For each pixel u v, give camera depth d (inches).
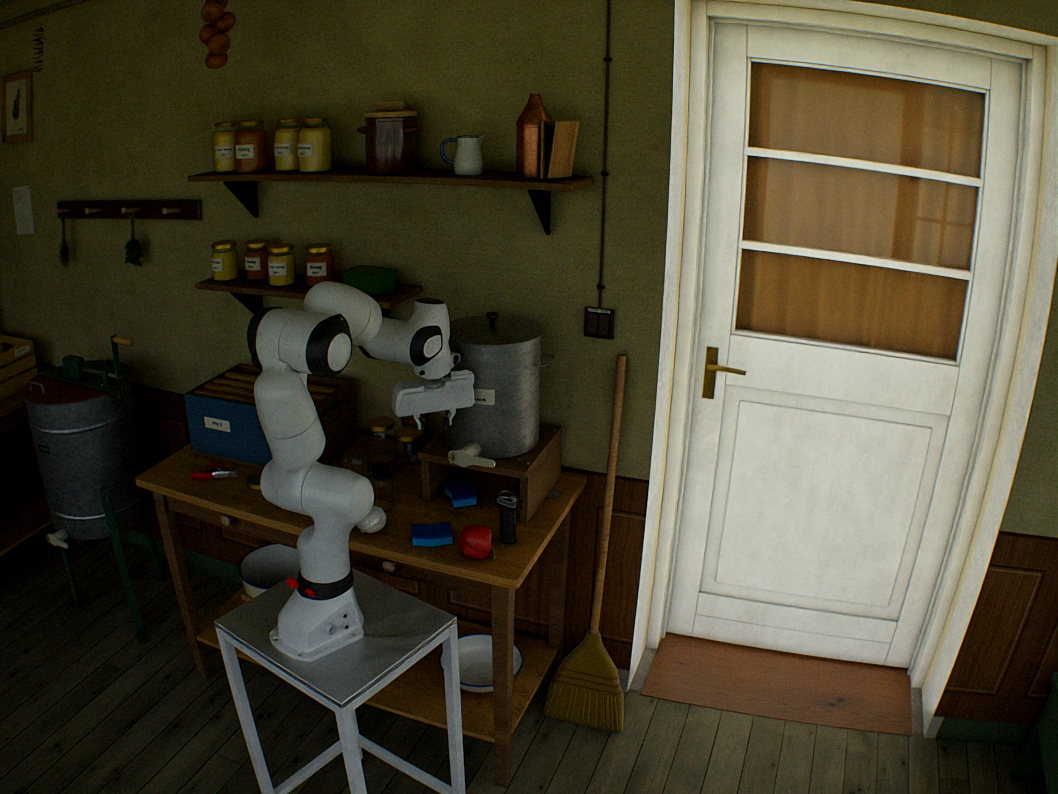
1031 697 81.66
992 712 84.24
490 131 83.74
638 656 106.12
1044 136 71.44
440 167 87.02
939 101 79.14
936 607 94.68
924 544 95.56
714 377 98.67
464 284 90.64
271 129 92.75
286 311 57.44
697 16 81.66
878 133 85.02
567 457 93.25
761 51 84.02
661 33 74.27
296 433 57.34
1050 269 69.29
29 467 135.67
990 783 78.78
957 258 86.02
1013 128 76.03
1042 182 72.65
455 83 83.21
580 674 94.22
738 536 104.87
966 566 89.28
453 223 88.68
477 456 79.38
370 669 62.47
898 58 78.59
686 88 83.45
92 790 76.97
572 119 80.35
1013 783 77.85
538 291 87.88
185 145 98.04
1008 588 79.04
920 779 81.85
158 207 102.18
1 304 124.01
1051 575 76.57
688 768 88.10
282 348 56.11
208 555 122.01
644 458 89.96
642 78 76.50
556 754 90.96
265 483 62.87
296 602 64.69
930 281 88.21
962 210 83.92
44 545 126.39
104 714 89.90
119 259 108.73
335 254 95.21
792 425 97.49
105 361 104.68
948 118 81.18
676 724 95.61
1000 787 77.75
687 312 93.45
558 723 96.23
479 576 73.82
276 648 64.07
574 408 90.94
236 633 65.46
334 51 86.60
